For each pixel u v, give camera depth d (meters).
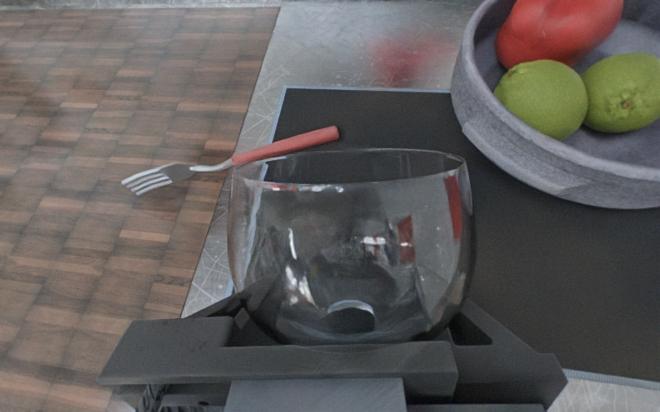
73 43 0.411
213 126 0.323
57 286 0.261
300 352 0.074
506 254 0.235
